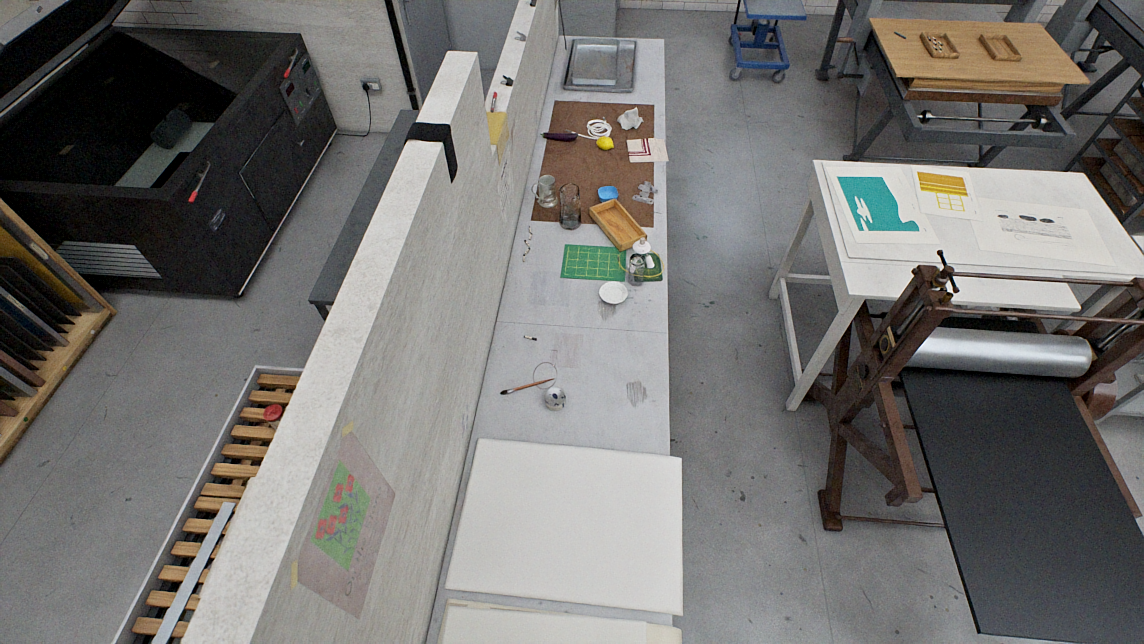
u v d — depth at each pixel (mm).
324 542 1031
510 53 2680
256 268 3904
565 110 3452
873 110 5030
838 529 2767
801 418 3177
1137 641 1751
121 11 4067
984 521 1978
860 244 2560
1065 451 2135
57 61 3766
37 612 2597
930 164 4558
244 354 3466
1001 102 3733
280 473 981
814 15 6144
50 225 3245
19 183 3091
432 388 1622
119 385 3336
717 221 4165
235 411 2213
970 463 2108
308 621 993
